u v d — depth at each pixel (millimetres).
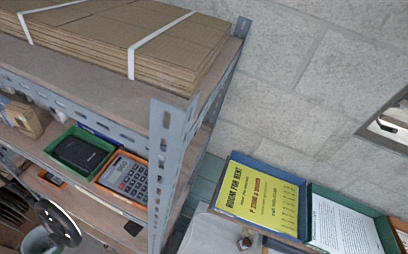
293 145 671
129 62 260
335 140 594
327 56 461
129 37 271
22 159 1033
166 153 223
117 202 456
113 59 268
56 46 284
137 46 253
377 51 413
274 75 547
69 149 504
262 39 499
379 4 366
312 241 594
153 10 384
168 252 1538
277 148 703
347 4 384
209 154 859
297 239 574
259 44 510
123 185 467
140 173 505
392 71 425
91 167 483
